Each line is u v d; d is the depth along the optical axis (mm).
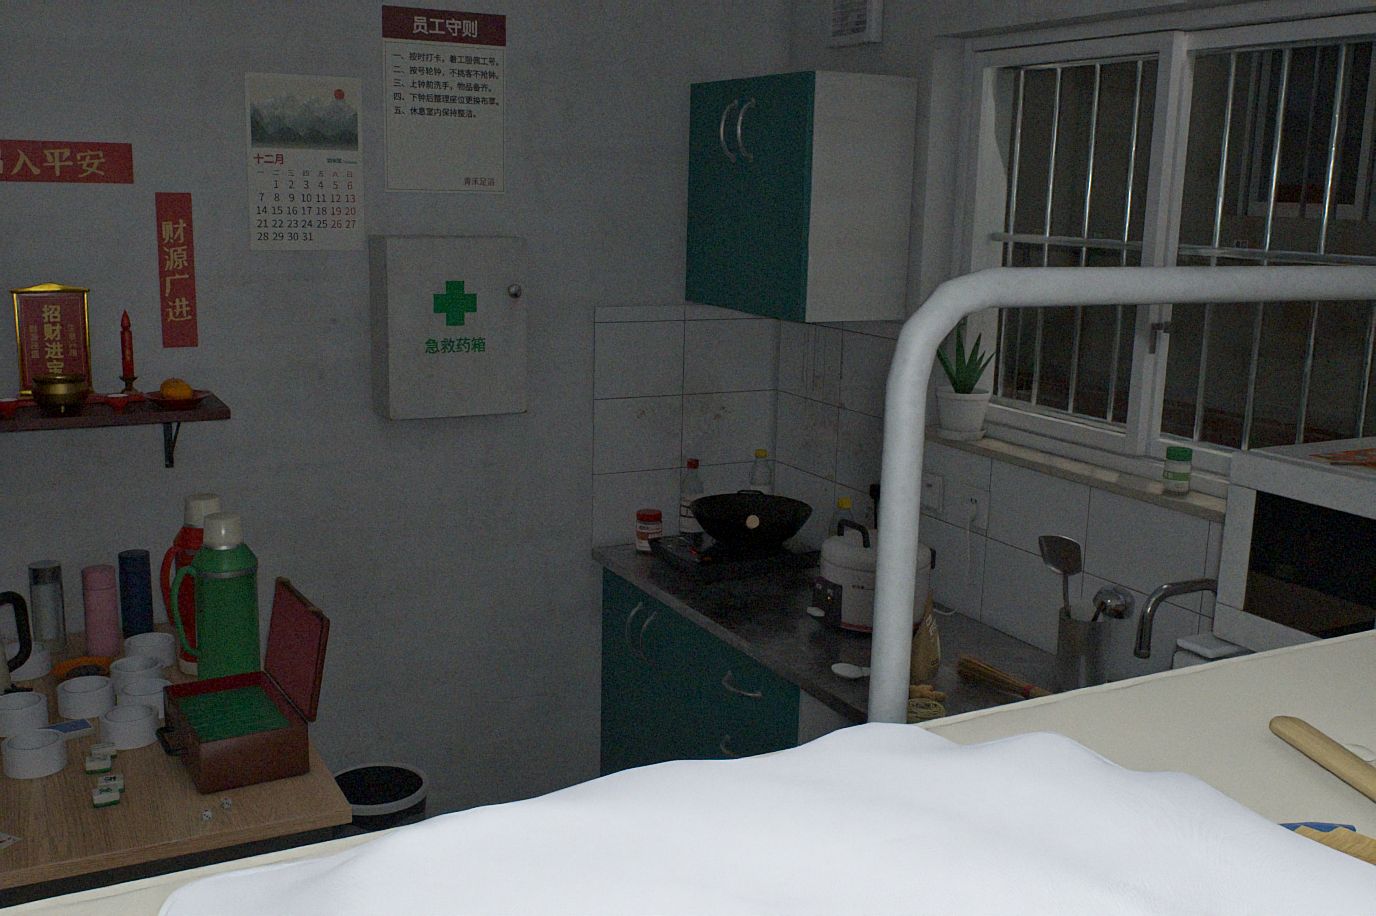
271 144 2996
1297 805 616
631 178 3422
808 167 3001
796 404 3645
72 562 2965
